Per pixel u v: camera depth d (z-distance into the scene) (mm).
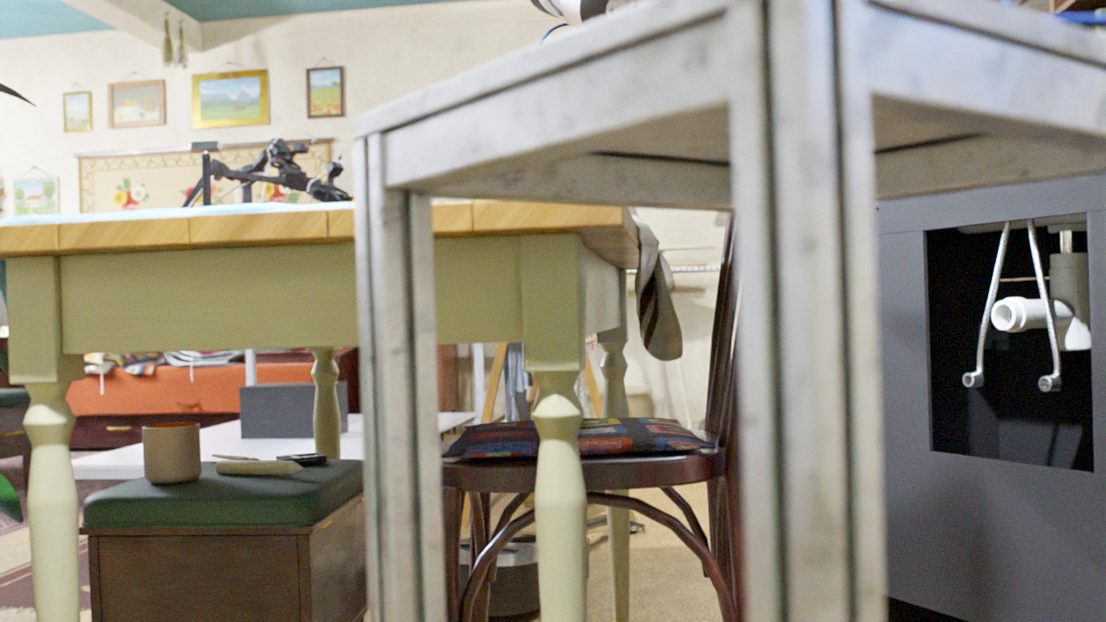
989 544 1542
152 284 1048
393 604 677
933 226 1628
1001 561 1523
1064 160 698
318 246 1025
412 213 691
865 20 413
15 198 5975
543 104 528
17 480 4275
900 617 1793
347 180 5726
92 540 1386
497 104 563
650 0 458
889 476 1730
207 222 979
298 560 1366
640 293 1389
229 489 1399
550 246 985
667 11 448
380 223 677
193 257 1042
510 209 942
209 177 3052
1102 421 1366
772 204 410
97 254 1056
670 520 1276
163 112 5847
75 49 5935
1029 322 1508
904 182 803
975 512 1566
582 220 933
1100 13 2975
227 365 5117
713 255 5472
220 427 4093
